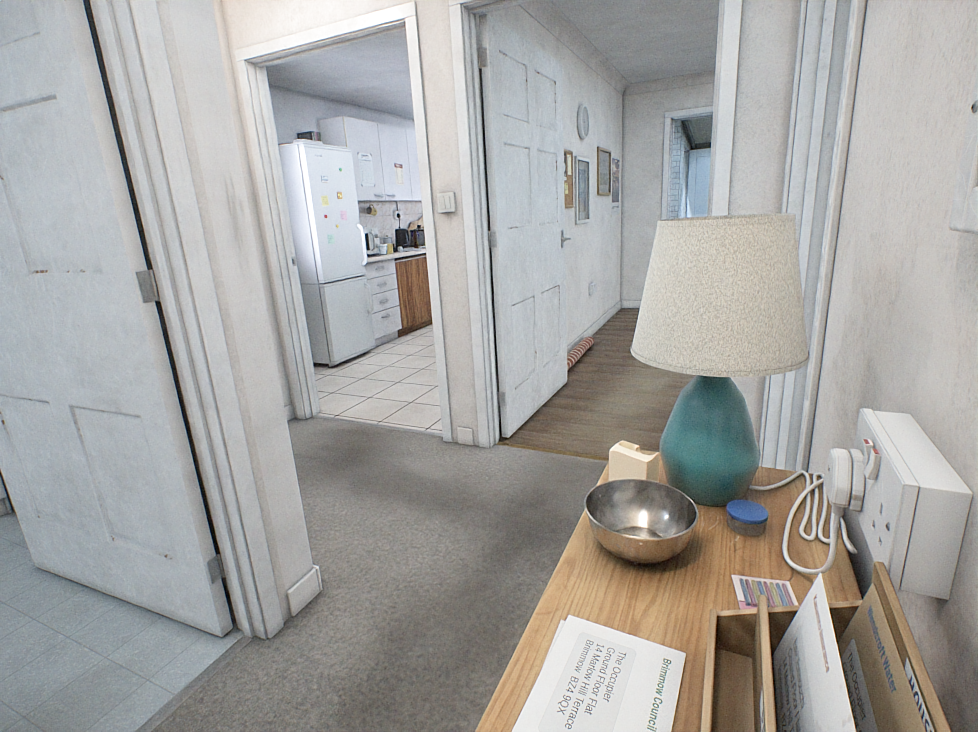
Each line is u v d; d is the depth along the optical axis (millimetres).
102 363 1397
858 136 760
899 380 503
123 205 1218
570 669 449
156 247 1235
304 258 4115
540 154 2901
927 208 462
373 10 2317
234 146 1333
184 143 1199
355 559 1875
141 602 1684
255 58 2663
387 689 1349
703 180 8397
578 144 4125
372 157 5033
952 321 393
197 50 1226
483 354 2564
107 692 1391
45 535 1829
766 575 550
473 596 1658
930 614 394
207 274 1273
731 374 570
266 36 2597
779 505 672
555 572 574
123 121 1181
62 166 1241
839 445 737
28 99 1220
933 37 478
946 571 361
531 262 2886
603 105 4769
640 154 5573
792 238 571
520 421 2919
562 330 3450
